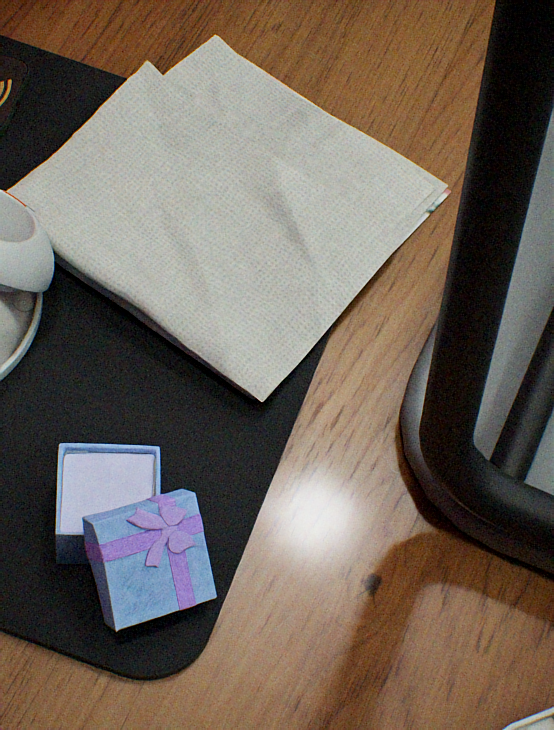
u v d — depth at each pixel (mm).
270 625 575
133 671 555
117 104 692
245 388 617
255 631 573
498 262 453
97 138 683
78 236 641
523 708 569
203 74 720
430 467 569
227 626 573
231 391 628
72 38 736
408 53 758
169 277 642
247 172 685
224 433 616
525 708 569
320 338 649
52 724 544
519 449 591
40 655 558
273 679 563
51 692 551
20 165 683
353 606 584
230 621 574
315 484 612
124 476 573
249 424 620
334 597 585
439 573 596
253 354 626
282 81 737
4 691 549
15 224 613
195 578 559
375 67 749
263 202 676
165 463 605
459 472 566
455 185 712
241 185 680
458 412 530
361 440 627
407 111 735
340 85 740
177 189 675
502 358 637
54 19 742
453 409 528
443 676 572
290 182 685
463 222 445
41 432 607
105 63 730
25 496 590
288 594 583
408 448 613
